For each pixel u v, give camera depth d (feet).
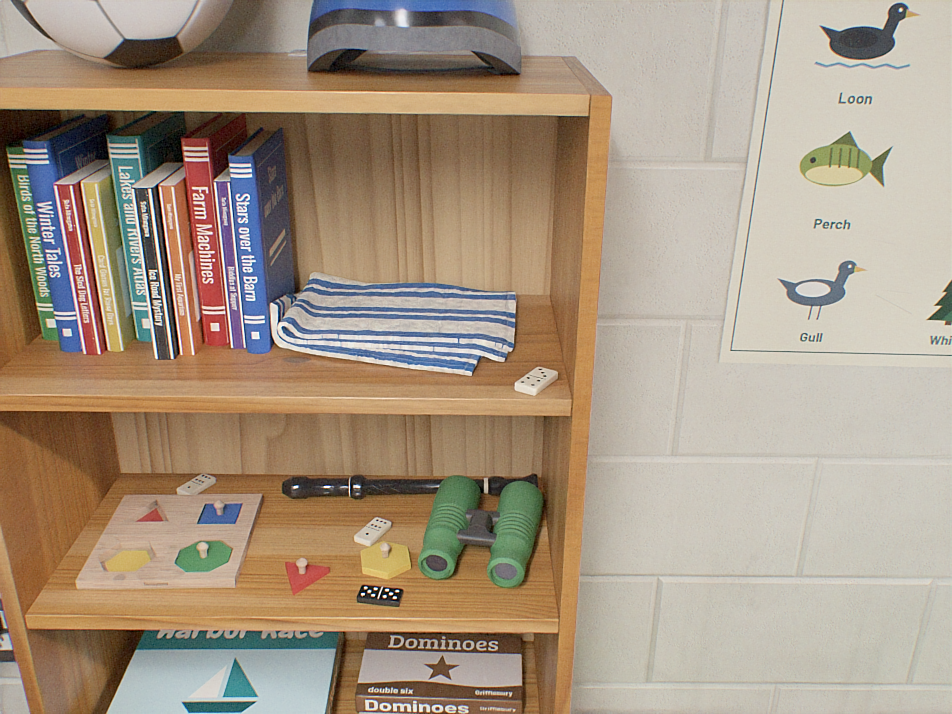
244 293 3.061
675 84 3.451
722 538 4.278
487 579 3.399
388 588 3.302
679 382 3.967
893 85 3.449
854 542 4.291
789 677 4.619
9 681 4.623
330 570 3.437
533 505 3.581
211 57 3.179
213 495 3.817
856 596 4.415
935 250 3.710
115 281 3.065
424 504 3.852
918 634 4.528
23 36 3.375
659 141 3.537
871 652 4.555
